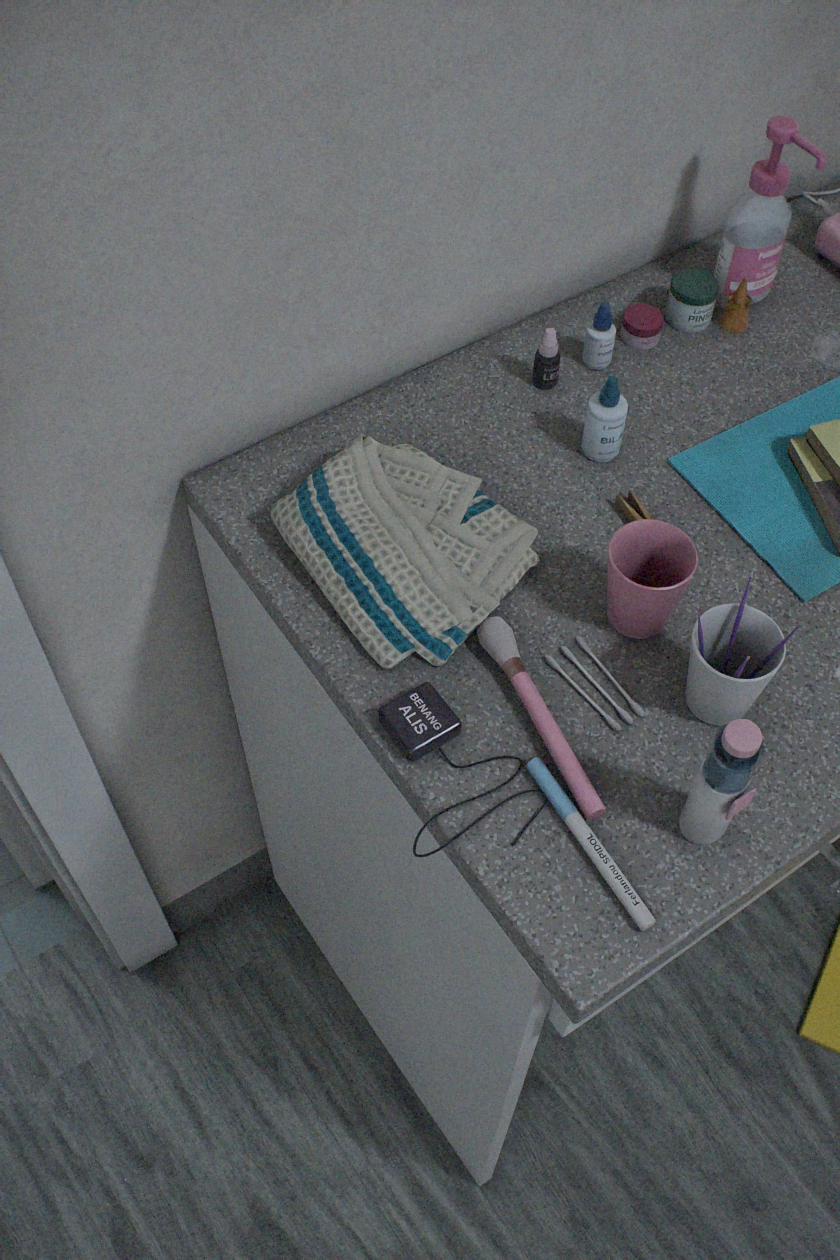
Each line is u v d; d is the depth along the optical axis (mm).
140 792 1223
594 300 1045
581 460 936
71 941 1516
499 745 791
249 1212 1330
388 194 842
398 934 1036
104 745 1126
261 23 685
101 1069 1423
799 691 815
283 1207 1334
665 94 930
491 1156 1209
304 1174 1355
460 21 766
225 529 896
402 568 831
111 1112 1393
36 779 1079
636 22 855
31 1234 1310
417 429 955
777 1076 1417
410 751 772
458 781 776
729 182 1063
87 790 1141
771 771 780
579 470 930
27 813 1131
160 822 1291
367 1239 1314
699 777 702
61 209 699
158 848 1329
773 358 1005
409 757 778
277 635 893
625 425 958
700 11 883
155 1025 1455
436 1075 1222
